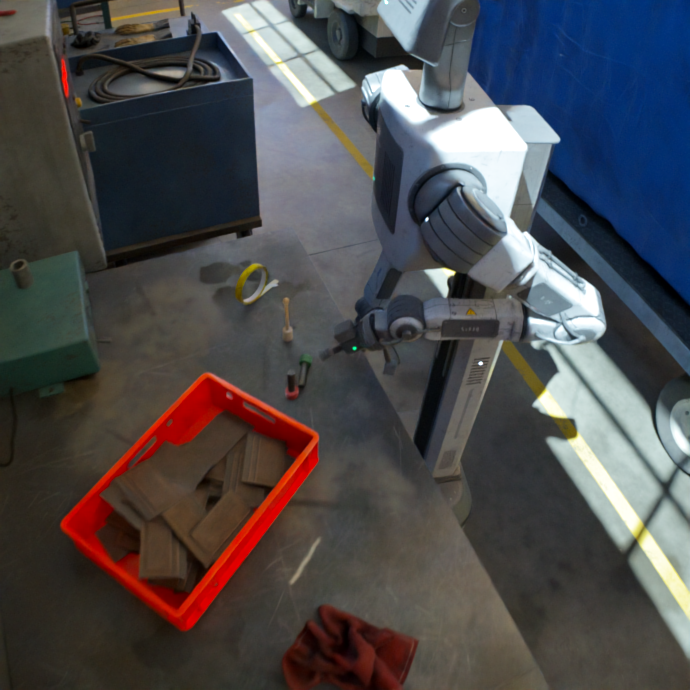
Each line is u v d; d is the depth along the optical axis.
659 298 1.923
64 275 1.187
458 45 0.846
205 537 0.863
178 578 0.841
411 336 1.050
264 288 1.302
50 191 1.307
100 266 1.512
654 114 1.713
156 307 1.272
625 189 1.935
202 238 2.453
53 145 1.233
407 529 0.950
